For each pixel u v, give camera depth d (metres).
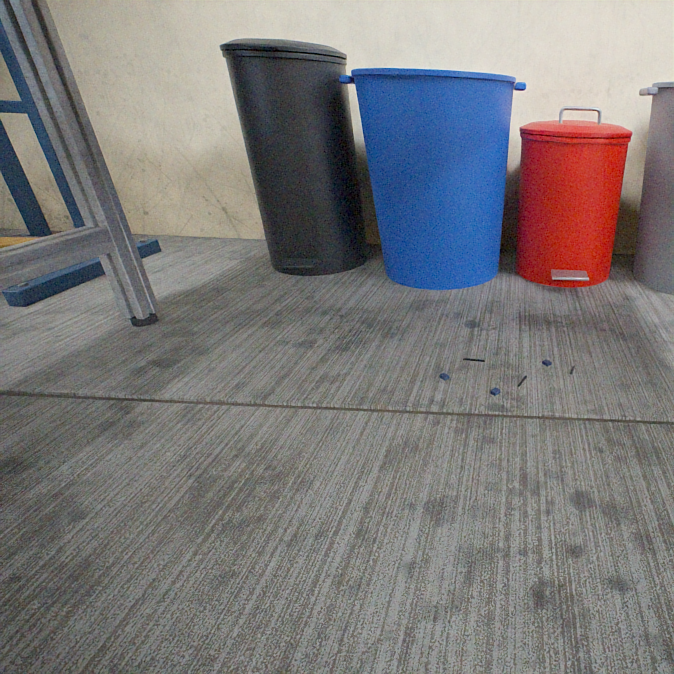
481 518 0.556
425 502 0.575
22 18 0.713
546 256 1.249
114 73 1.359
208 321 1.008
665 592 0.479
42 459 0.617
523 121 1.394
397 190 1.105
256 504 0.563
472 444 0.676
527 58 1.316
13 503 0.550
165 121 1.419
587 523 0.555
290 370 0.840
